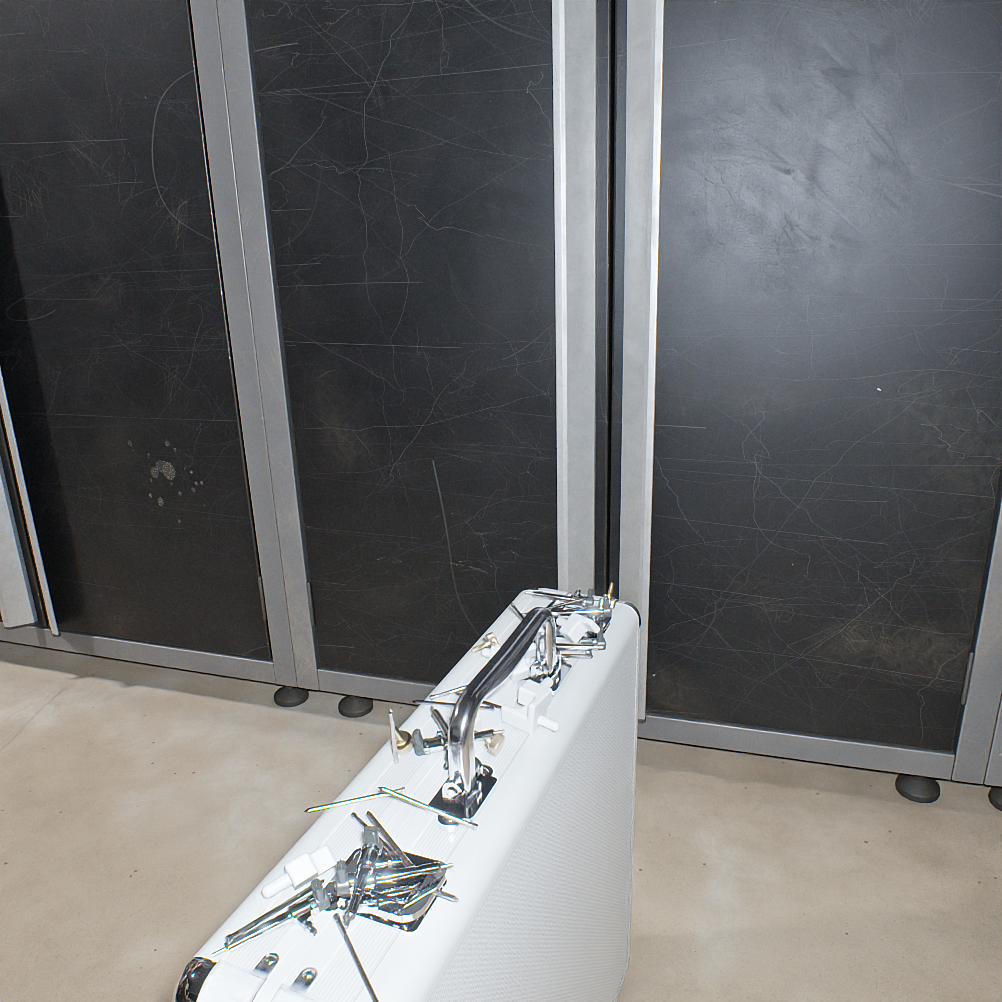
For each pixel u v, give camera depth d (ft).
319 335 3.098
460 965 1.210
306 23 2.746
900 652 2.852
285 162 2.922
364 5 2.676
